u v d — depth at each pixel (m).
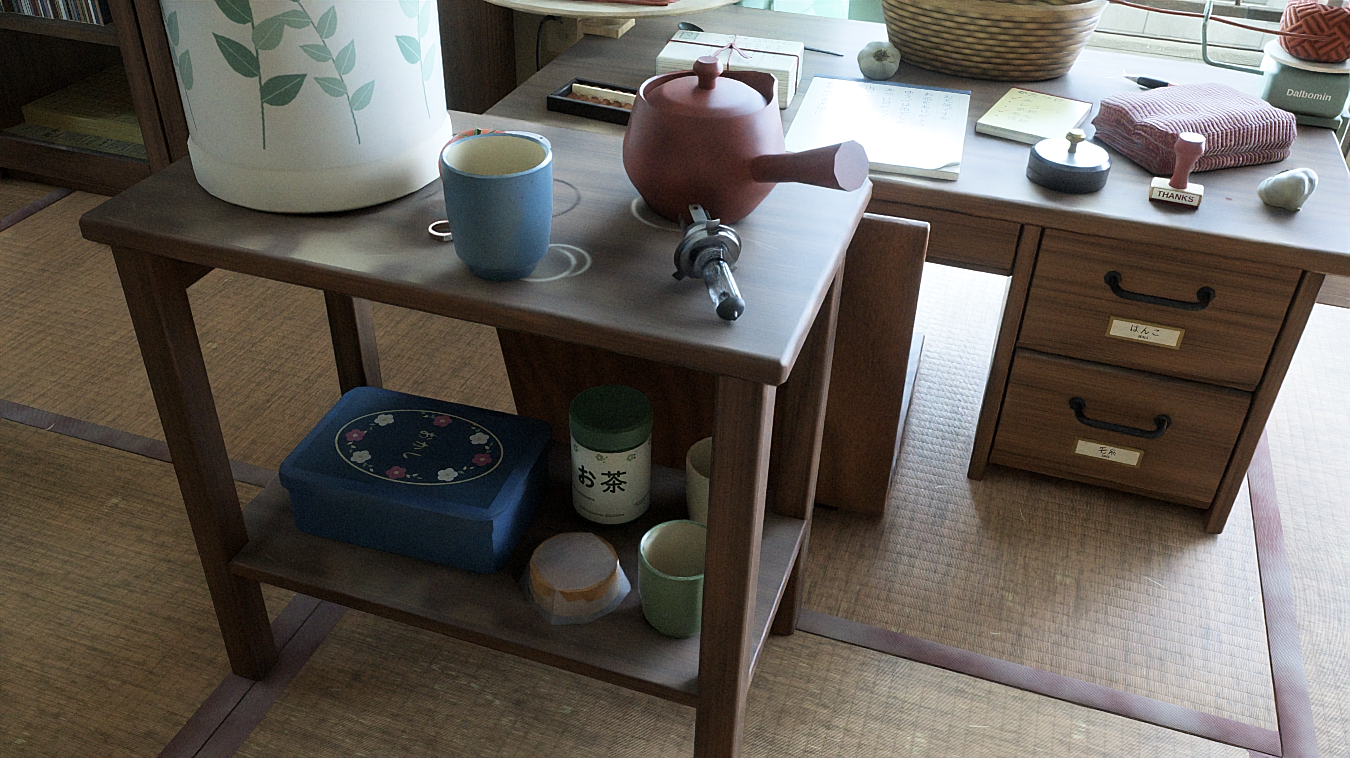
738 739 0.858
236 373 1.414
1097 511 1.242
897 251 0.892
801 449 0.950
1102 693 1.032
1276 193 1.049
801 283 0.707
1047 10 1.270
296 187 0.749
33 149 1.759
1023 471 1.296
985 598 1.128
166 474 1.251
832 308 0.871
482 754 0.962
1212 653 1.076
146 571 1.128
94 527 1.178
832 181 0.674
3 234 1.695
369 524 0.929
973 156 1.154
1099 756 0.976
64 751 0.952
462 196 0.659
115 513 1.196
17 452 1.275
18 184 1.836
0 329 1.482
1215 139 1.114
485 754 0.962
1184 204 1.067
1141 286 1.095
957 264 1.154
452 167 0.656
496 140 0.700
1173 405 1.151
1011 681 1.041
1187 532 1.217
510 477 0.925
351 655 1.047
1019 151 1.167
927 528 1.211
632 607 0.900
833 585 1.137
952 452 1.322
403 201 0.787
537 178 0.661
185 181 0.804
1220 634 1.096
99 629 1.064
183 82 0.745
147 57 1.596
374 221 0.761
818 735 0.986
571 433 0.950
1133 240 1.053
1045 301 1.136
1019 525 1.219
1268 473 1.302
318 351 1.459
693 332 0.657
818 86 1.282
